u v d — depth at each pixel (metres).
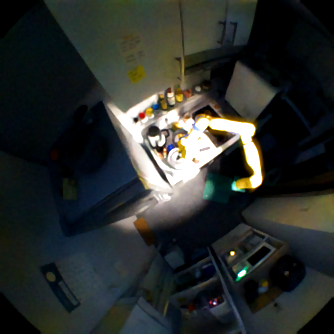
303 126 1.183
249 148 0.732
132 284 0.767
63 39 0.237
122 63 0.365
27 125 0.445
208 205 1.875
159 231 1.869
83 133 0.428
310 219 0.465
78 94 0.590
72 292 0.306
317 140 1.252
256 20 0.428
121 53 0.323
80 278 0.437
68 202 0.490
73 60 0.384
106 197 0.479
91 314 0.259
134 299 0.482
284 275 0.404
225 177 1.928
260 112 0.918
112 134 0.537
